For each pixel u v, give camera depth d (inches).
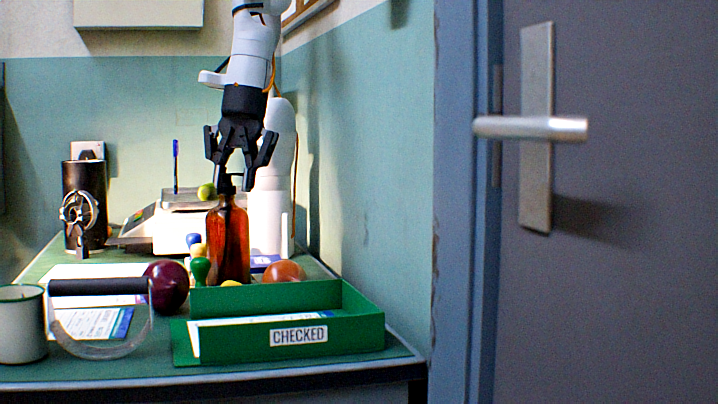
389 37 37.81
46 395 27.15
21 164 67.03
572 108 20.94
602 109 19.39
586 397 20.27
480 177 26.27
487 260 26.20
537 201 22.83
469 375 27.42
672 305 16.50
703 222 15.39
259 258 51.51
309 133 59.46
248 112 42.47
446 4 28.07
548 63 21.83
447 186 28.65
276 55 73.03
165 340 33.81
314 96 57.12
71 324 35.58
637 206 17.94
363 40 42.75
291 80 67.25
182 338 33.74
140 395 28.25
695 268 15.67
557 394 21.95
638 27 17.54
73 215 53.05
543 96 22.23
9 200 67.03
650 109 17.26
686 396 15.80
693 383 15.57
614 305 18.98
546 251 22.70
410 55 34.67
